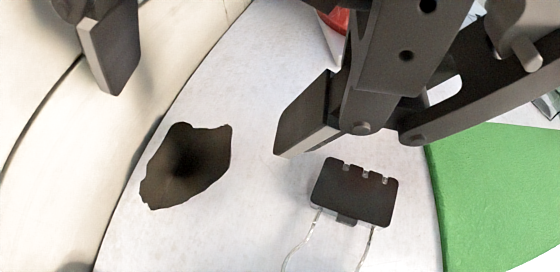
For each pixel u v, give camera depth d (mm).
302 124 75
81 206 110
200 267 123
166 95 203
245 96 212
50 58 77
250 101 208
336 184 147
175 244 131
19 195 59
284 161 171
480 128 185
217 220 143
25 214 61
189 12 206
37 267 60
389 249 130
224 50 260
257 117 197
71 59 93
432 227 136
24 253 53
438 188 150
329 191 144
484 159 164
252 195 155
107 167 138
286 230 140
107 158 137
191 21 214
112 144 142
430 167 163
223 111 201
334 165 155
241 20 306
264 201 153
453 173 156
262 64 241
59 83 89
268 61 244
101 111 127
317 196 142
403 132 59
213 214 146
